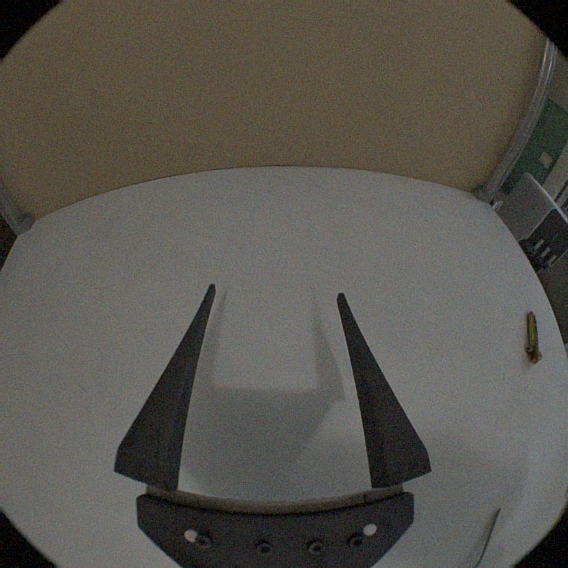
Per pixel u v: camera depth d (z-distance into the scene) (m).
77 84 0.129
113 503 0.096
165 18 0.104
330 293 0.256
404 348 0.225
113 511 0.089
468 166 0.417
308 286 0.258
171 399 0.083
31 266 0.229
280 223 0.311
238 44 0.184
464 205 0.440
